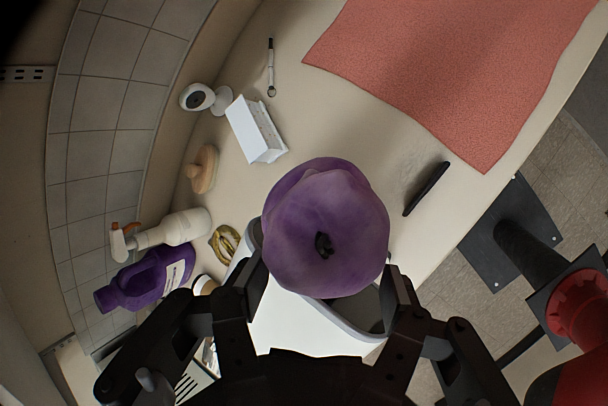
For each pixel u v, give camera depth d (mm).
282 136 430
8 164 110
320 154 423
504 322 1352
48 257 254
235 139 456
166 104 363
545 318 534
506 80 305
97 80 198
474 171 368
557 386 251
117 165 343
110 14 138
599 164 944
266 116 406
